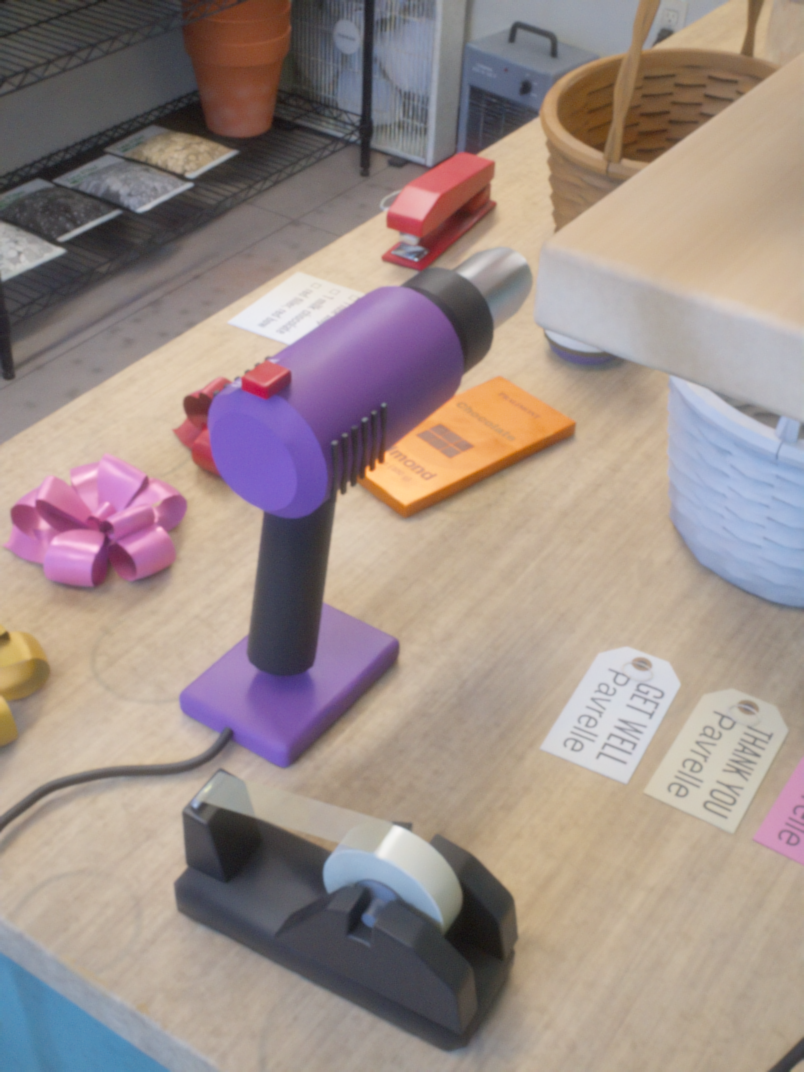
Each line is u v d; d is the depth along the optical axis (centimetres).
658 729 77.9
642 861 70.7
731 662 82.4
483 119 321.9
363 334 69.5
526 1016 63.6
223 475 68.5
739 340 29.1
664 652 82.8
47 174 316.1
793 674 81.8
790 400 29.2
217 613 83.7
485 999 62.2
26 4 293.2
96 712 77.0
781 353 28.7
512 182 132.4
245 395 65.6
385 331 70.2
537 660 81.8
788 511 80.7
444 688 79.6
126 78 326.1
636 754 76.2
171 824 71.2
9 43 293.3
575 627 84.2
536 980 65.1
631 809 73.3
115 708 77.3
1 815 69.7
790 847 71.7
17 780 73.0
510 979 65.0
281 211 326.6
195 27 306.7
